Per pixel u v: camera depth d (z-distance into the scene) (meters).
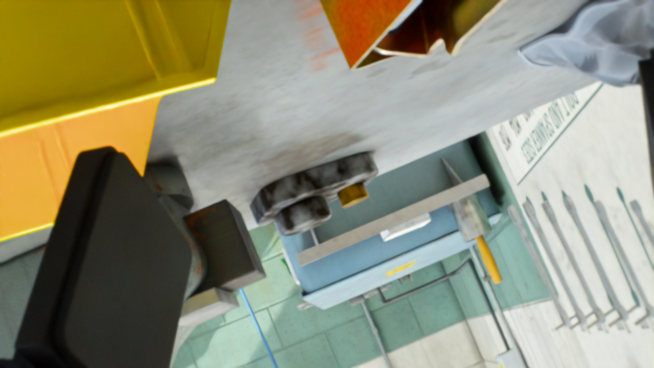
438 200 2.114
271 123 0.598
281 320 4.695
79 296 0.132
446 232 2.273
